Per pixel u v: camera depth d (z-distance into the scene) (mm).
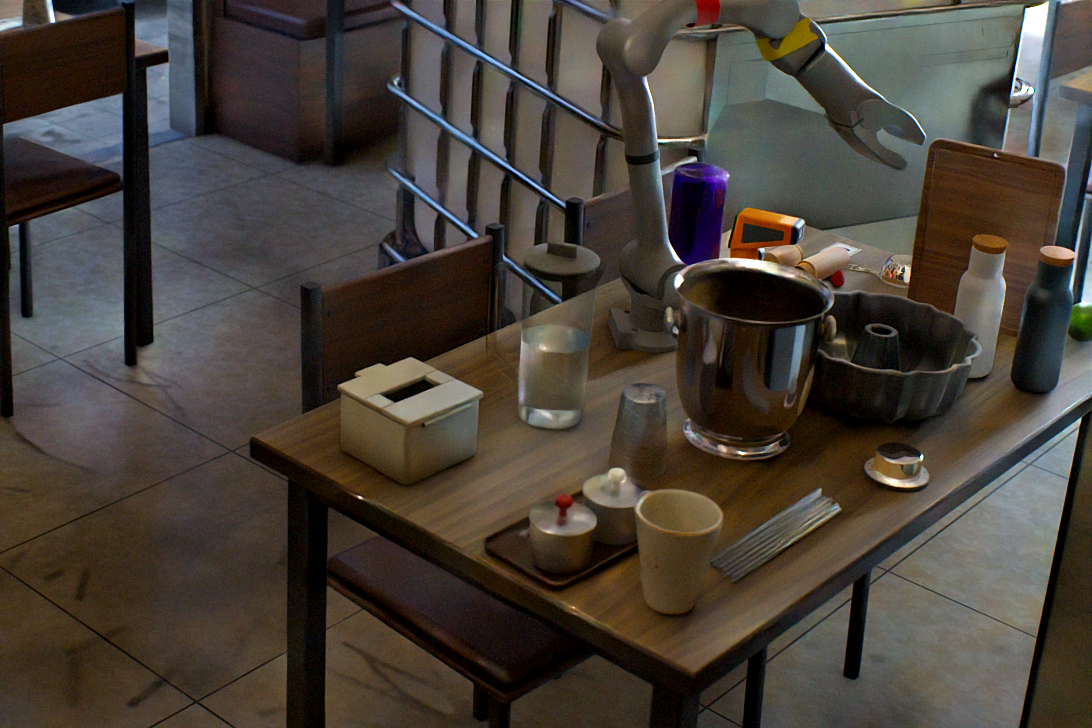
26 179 3830
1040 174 2512
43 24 3552
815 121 3422
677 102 3325
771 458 2247
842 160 3488
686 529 1939
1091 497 1793
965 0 3519
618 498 2020
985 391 2445
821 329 2228
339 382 2442
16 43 3502
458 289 2553
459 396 2180
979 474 2233
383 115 5559
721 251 2890
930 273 2658
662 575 1886
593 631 1904
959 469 2237
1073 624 1845
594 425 2315
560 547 1957
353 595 2432
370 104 5499
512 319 4110
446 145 4099
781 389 2184
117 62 3720
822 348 2503
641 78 2398
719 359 2176
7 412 3785
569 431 2297
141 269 4058
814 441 2293
